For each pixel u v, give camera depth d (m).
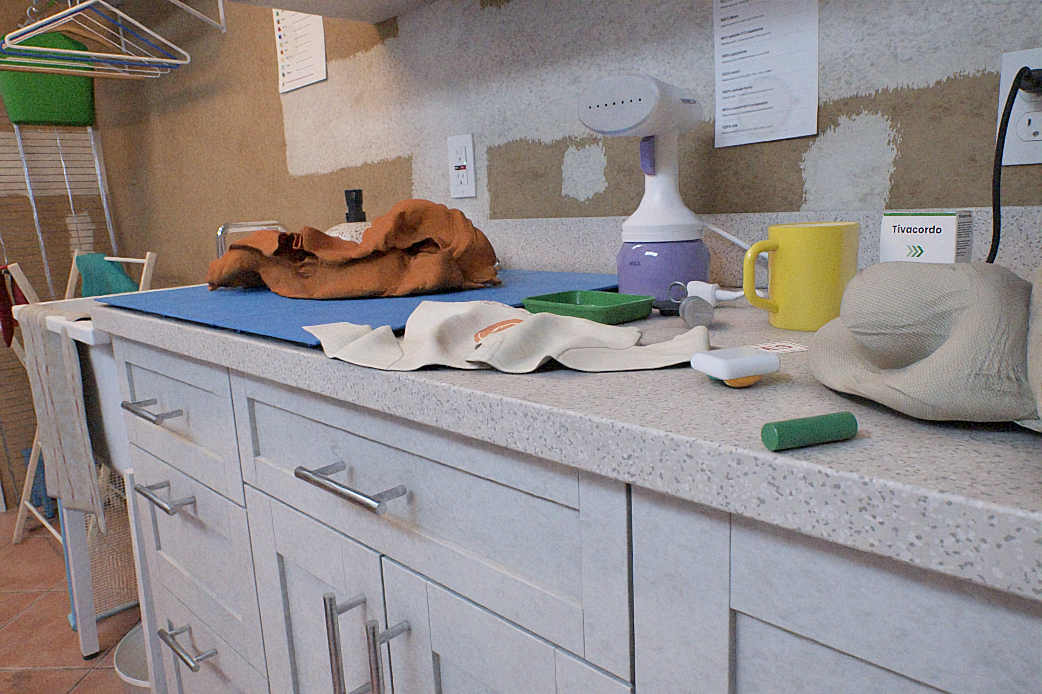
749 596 0.420
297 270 1.039
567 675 0.544
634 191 1.115
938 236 0.619
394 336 0.699
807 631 0.398
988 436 0.380
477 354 0.578
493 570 0.586
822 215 0.902
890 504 0.330
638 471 0.430
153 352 1.072
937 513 0.316
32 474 2.419
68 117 2.219
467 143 1.351
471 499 0.604
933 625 0.350
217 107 2.056
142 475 1.215
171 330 0.934
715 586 0.436
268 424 0.855
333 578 0.788
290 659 0.912
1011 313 0.375
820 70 0.893
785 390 0.484
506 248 1.306
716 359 0.489
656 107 0.810
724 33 0.970
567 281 1.070
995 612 0.330
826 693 0.405
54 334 1.406
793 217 0.928
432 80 1.397
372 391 0.621
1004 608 0.327
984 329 0.370
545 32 1.183
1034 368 0.339
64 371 1.426
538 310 0.813
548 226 1.225
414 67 1.427
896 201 0.858
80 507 1.487
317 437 0.775
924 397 0.381
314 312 0.881
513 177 1.290
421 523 0.662
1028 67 0.684
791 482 0.362
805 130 0.912
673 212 0.899
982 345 0.368
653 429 0.419
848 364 0.461
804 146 0.922
